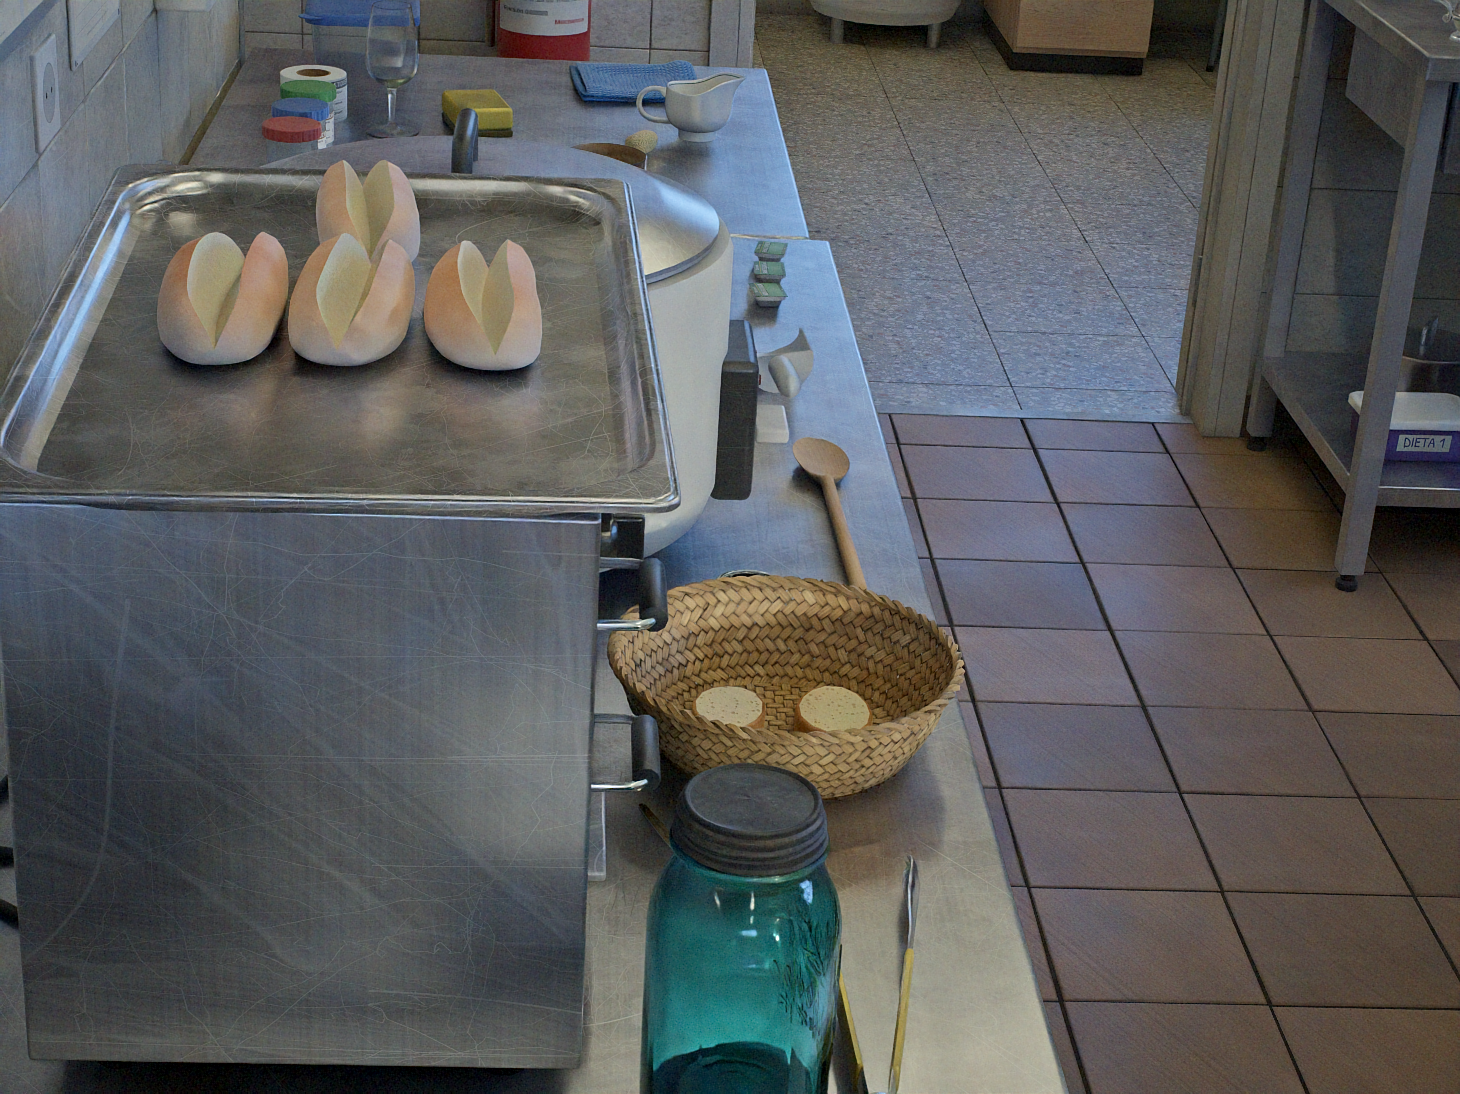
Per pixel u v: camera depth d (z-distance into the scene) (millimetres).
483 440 1215
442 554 1147
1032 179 6312
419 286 1425
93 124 2322
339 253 1354
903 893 1473
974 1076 1317
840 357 2340
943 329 5206
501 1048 1262
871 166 6344
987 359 5046
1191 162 6551
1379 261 4592
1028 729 3593
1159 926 3130
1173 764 3520
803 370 2239
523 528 1143
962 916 1460
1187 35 7999
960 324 5240
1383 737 3630
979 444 4615
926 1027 1356
